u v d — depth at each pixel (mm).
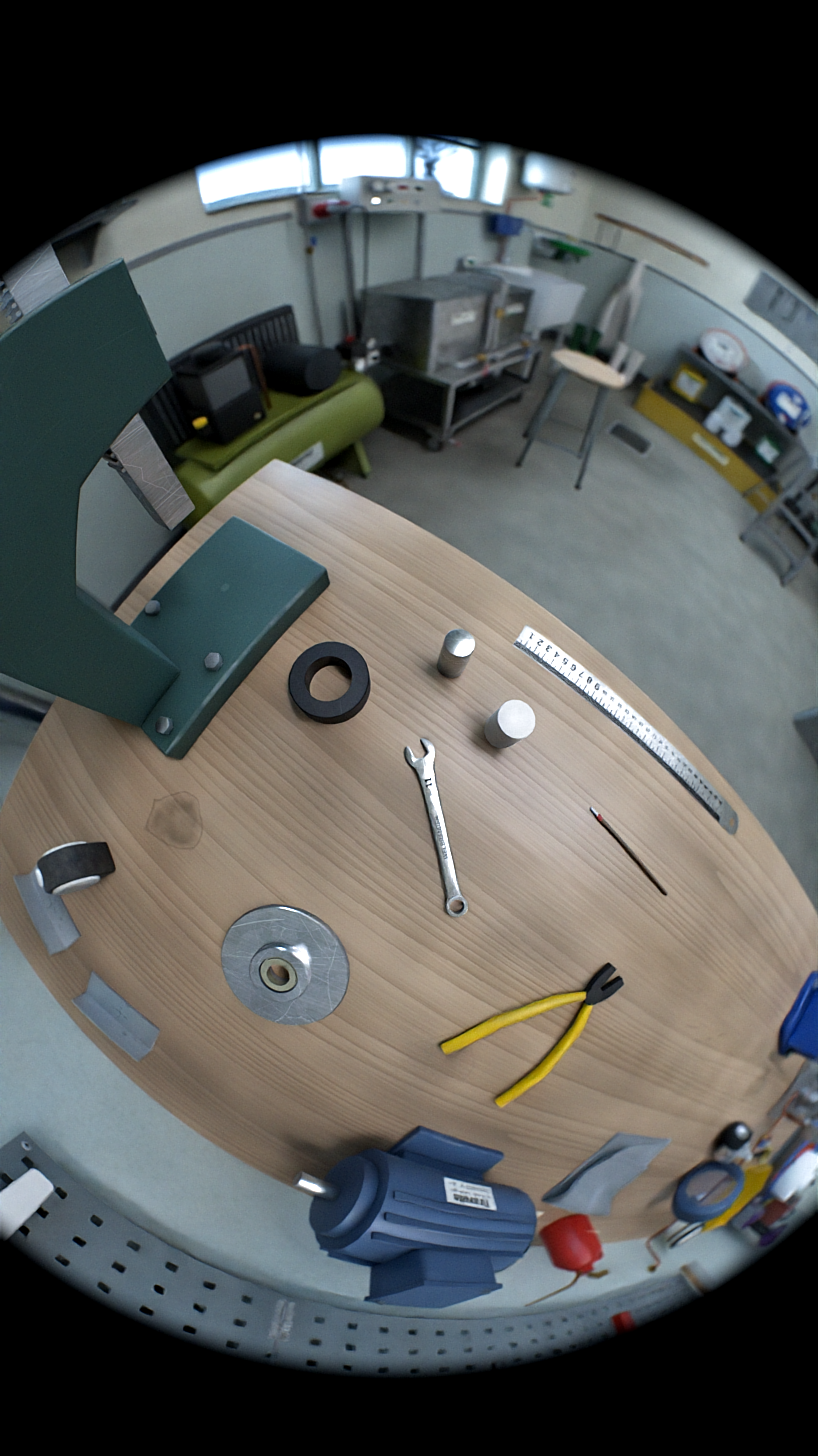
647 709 327
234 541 318
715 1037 270
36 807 309
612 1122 258
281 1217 188
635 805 313
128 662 232
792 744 1245
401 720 323
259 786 315
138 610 341
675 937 294
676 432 1519
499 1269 102
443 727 323
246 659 307
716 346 733
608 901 301
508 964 294
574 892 303
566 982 290
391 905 302
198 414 713
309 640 334
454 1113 268
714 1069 261
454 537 1353
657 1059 271
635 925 297
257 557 315
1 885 293
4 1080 123
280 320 642
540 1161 251
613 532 1380
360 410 1019
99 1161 130
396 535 351
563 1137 257
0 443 56
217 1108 264
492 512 1377
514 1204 173
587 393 1596
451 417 1290
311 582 311
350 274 584
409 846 309
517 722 278
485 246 625
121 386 86
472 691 327
